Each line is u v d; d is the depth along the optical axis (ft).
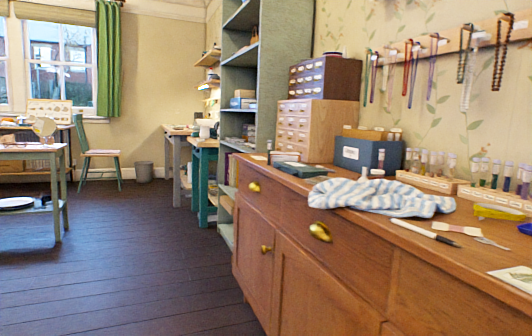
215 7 12.554
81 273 6.085
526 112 2.505
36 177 13.098
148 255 6.949
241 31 7.785
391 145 3.523
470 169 2.939
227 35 7.681
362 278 2.244
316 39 5.478
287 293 3.322
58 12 12.600
